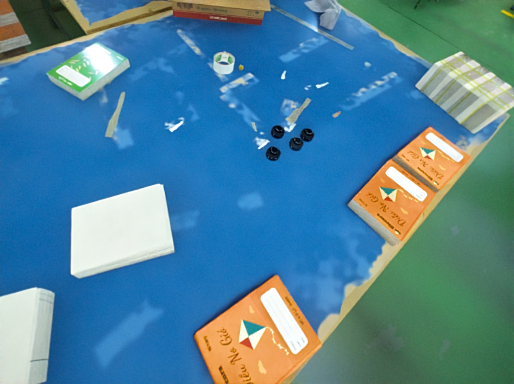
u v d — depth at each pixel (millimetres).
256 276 792
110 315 702
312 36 1496
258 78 1260
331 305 772
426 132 1123
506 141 2283
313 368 1294
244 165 994
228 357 642
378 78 1358
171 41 1337
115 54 1175
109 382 631
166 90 1154
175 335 694
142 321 702
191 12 1437
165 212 781
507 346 1438
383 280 1553
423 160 1037
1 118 989
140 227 755
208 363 632
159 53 1279
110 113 1056
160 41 1328
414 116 1236
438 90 1270
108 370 642
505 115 1310
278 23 1529
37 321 618
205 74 1235
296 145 1037
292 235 870
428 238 1725
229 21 1480
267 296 723
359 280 817
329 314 759
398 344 1387
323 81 1299
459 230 1780
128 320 700
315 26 1554
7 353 579
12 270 732
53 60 1178
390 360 1346
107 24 1356
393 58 1467
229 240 840
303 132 1077
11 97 1045
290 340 672
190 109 1112
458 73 1220
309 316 750
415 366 1344
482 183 2012
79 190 874
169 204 881
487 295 1571
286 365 643
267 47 1396
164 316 713
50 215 821
